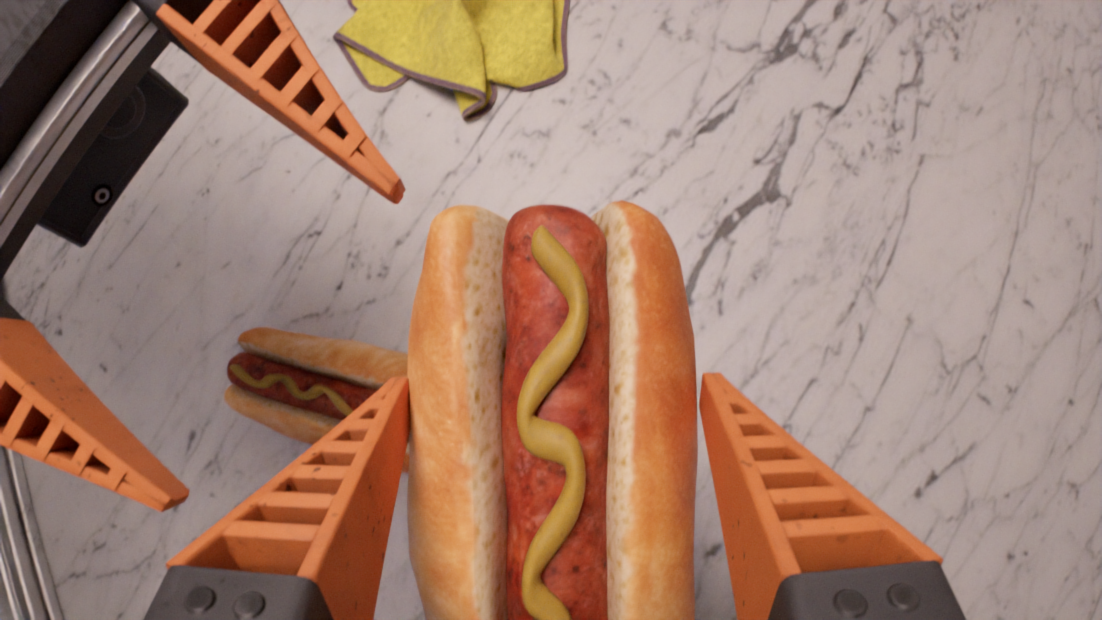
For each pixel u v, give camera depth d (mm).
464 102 421
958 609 78
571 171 415
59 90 123
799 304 390
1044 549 350
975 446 366
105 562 398
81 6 115
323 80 126
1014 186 390
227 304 421
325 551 92
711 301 394
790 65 416
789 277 393
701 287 396
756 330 389
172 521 399
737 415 126
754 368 386
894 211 394
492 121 426
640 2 433
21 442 113
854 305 387
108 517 403
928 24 414
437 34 416
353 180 427
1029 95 400
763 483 106
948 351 377
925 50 411
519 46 418
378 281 414
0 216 122
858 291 388
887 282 387
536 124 423
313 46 449
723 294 395
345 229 422
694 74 420
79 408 123
